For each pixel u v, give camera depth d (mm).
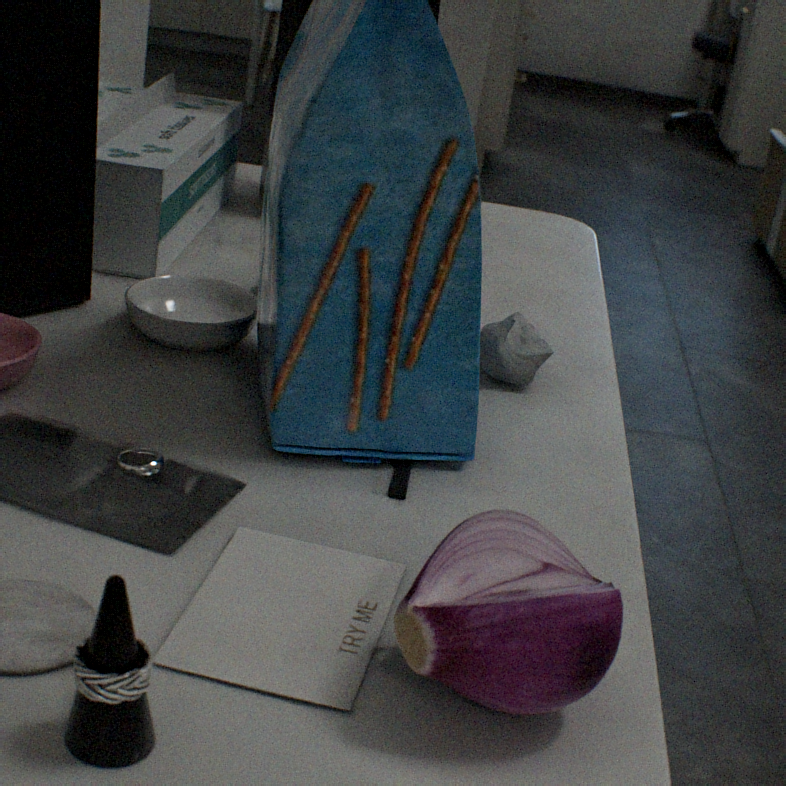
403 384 575
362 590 494
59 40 651
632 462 2741
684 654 2092
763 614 2240
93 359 658
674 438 2887
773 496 2684
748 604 2265
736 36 5802
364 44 518
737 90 5709
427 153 537
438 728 426
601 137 5867
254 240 873
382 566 512
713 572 2355
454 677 409
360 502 561
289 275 550
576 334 793
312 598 484
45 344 666
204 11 6340
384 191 539
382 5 517
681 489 2654
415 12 519
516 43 4642
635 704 453
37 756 383
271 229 566
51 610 448
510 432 649
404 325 566
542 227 1004
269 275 574
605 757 423
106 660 374
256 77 5441
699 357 3391
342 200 538
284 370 567
